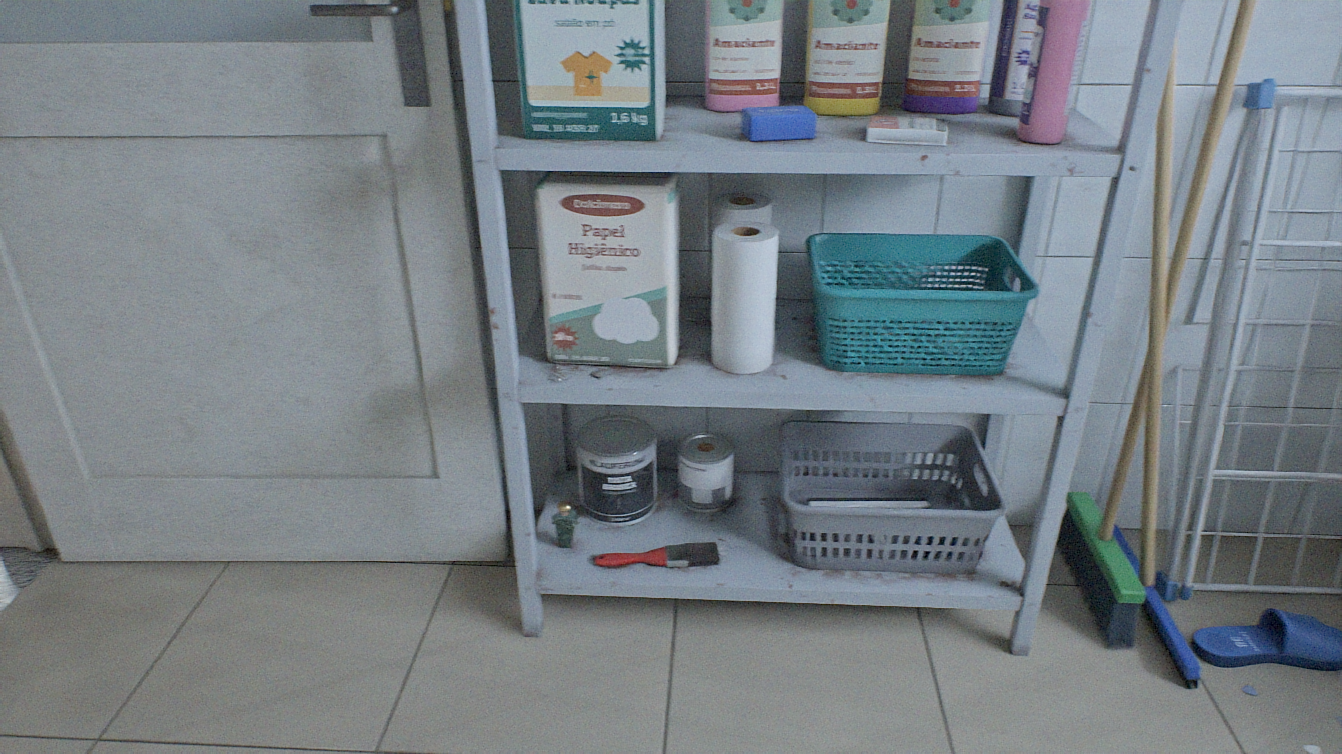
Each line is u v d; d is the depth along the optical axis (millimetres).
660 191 1342
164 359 1654
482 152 1261
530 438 1927
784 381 1446
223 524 1816
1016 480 1908
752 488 1863
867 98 1408
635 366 1486
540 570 1646
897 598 1594
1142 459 1867
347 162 1484
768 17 1383
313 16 1324
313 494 1781
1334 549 1889
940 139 1261
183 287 1588
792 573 1635
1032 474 1899
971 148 1252
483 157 1264
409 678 1596
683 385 1437
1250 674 1595
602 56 1243
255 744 1476
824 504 1780
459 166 1477
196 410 1704
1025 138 1274
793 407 1427
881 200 1646
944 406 1411
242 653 1649
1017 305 1388
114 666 1624
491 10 1532
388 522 1812
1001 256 1556
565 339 1472
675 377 1460
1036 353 1527
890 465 1822
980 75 1408
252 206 1519
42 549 1900
